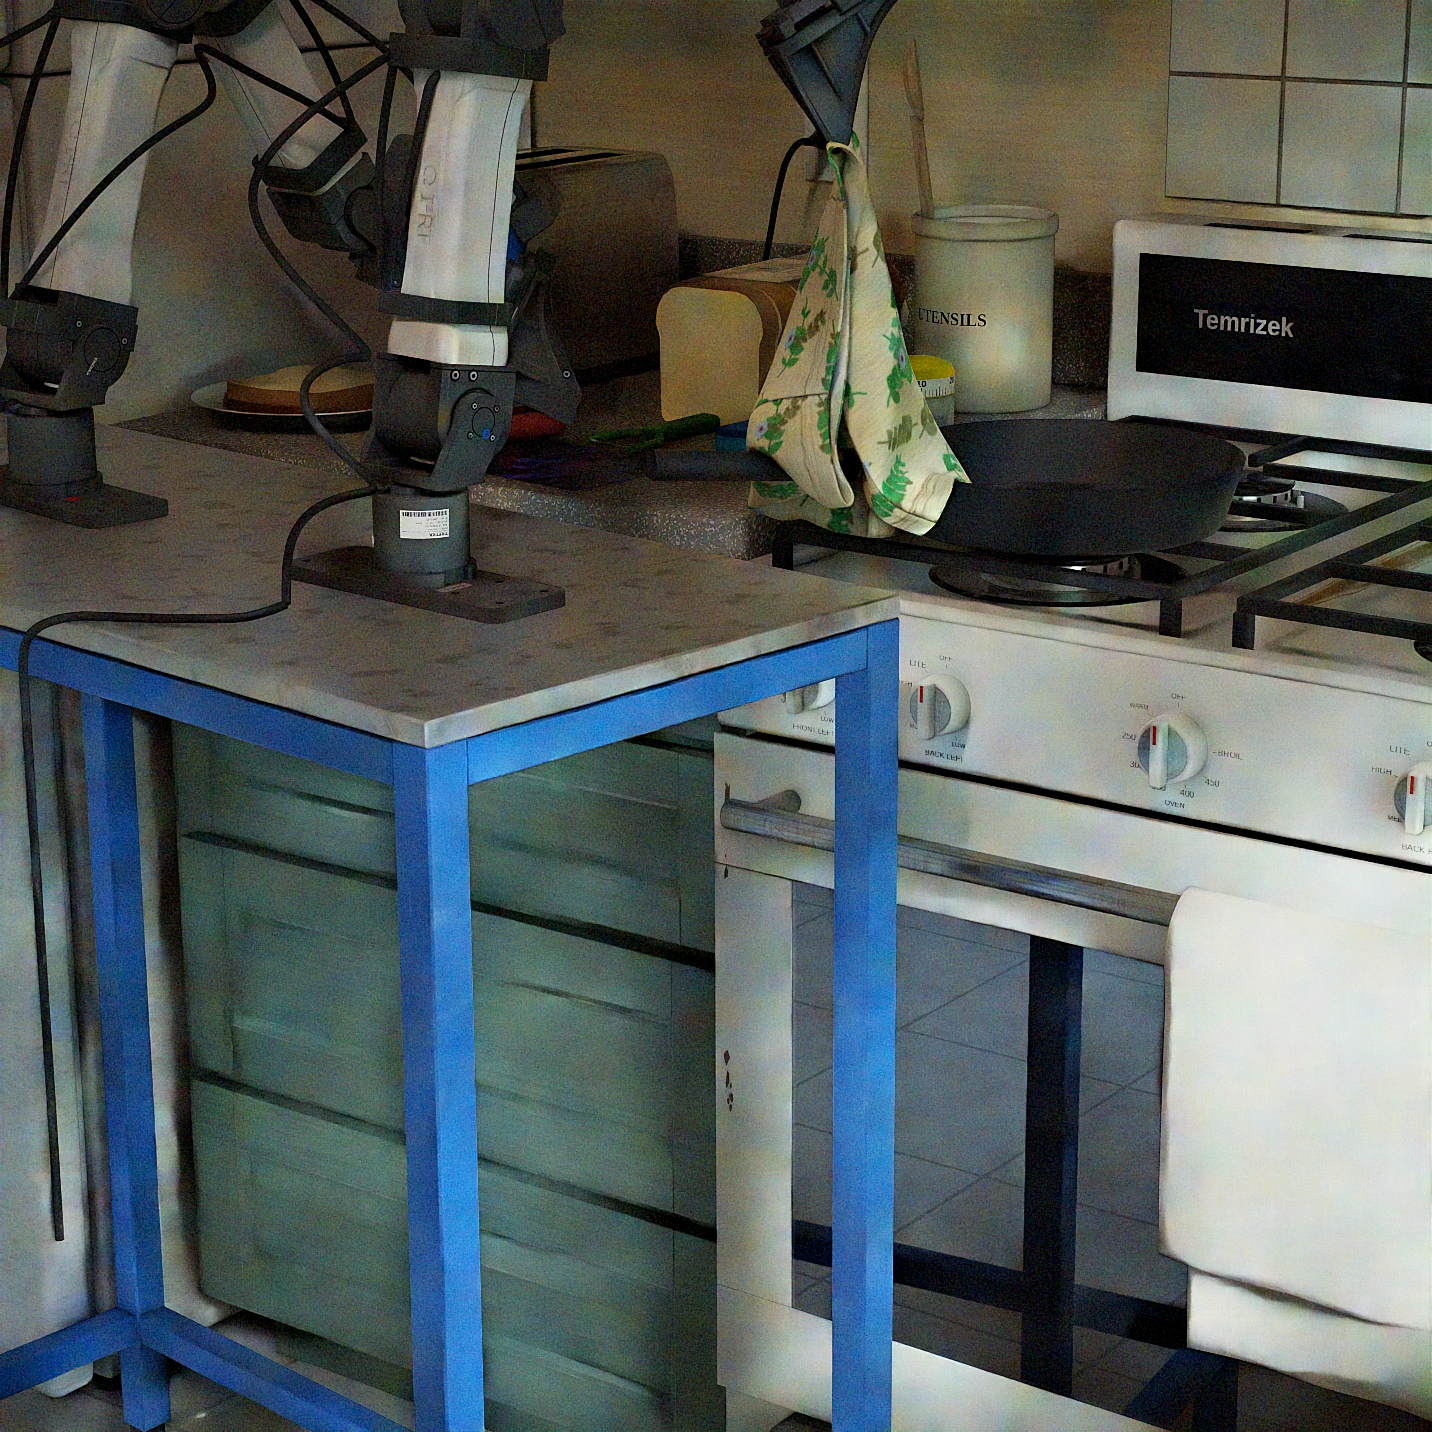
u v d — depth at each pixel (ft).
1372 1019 6.571
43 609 6.786
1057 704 7.178
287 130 6.711
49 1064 6.901
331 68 8.005
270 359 9.526
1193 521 7.383
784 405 7.350
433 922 6.062
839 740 6.958
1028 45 9.308
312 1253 9.354
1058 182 9.349
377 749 6.075
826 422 7.251
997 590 7.555
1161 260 8.845
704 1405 8.542
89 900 9.282
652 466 7.308
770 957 7.808
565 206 9.239
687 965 8.235
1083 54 9.209
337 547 7.325
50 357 7.644
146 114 7.702
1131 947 7.183
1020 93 9.358
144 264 9.063
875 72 9.635
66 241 7.644
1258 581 7.649
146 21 7.605
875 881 7.004
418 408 6.768
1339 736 6.779
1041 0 9.250
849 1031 7.116
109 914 9.042
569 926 8.513
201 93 9.136
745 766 7.721
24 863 9.066
